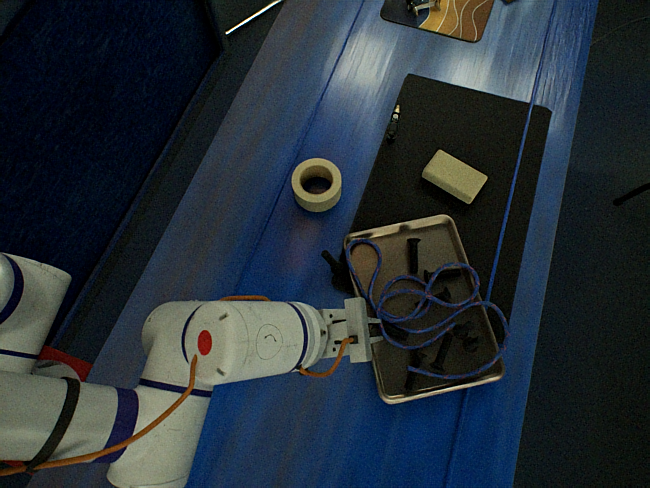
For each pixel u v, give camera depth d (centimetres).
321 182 94.3
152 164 180.3
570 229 171.0
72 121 133.8
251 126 100.0
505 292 84.3
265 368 51.6
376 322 76.5
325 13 112.5
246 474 73.9
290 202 92.7
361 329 58.6
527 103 100.5
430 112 100.1
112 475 51.7
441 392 75.7
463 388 78.3
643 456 141.7
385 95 102.6
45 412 44.8
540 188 92.9
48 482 74.1
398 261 86.7
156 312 61.7
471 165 94.8
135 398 52.7
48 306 82.1
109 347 82.1
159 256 88.6
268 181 94.7
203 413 57.3
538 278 85.6
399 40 108.7
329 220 91.0
